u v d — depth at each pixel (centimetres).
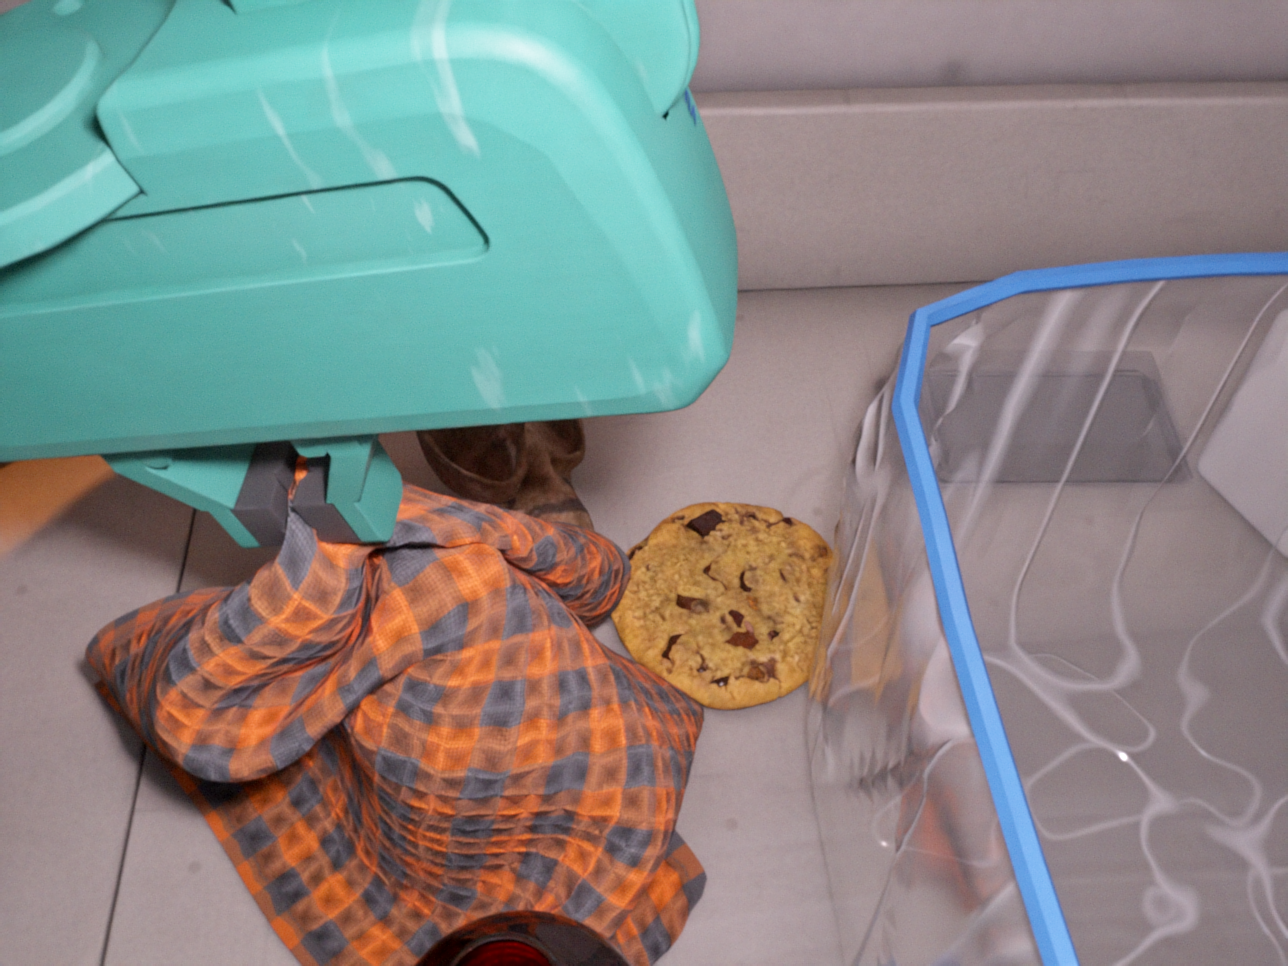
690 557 44.5
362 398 19.3
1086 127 49.4
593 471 48.5
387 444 49.3
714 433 49.9
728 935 36.6
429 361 18.4
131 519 46.7
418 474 48.3
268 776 39.3
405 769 29.4
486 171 15.2
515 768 29.8
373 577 28.6
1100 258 55.3
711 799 39.4
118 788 39.4
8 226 15.3
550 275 16.7
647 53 15.2
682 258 16.4
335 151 15.1
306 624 25.4
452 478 41.1
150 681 29.0
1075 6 47.3
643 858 31.7
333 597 25.2
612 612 43.4
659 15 14.7
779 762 40.3
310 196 16.2
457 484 41.2
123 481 47.9
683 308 17.0
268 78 14.4
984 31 47.9
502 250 16.4
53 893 37.1
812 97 48.3
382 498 24.8
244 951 36.1
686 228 16.4
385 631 27.3
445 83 14.2
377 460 24.7
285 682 28.6
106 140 15.7
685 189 16.6
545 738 30.0
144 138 15.2
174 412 20.1
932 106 48.2
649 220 15.8
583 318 17.3
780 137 48.8
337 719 27.6
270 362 18.8
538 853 33.2
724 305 18.2
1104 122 49.3
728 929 36.7
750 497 47.7
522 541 29.9
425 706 28.6
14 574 44.9
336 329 18.0
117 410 20.2
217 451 24.4
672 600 43.2
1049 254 54.9
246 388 19.4
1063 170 51.1
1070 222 53.4
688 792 39.6
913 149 49.7
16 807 38.9
